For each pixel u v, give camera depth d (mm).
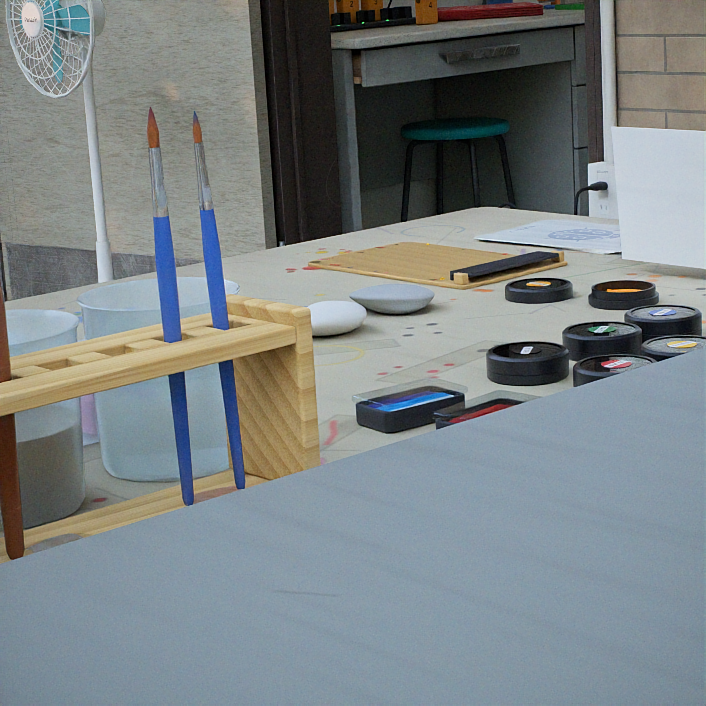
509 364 1019
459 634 561
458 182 5228
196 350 761
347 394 1024
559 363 1022
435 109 5241
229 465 855
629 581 597
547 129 4924
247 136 4127
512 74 4983
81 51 4049
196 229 4294
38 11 3928
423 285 1328
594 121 3412
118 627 584
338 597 598
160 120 4291
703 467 716
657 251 1304
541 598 587
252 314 818
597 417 797
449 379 1045
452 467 736
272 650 557
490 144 5100
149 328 810
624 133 1296
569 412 808
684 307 1133
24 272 4724
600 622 564
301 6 4138
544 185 4973
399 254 1446
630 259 1326
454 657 543
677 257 1291
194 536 669
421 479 722
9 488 738
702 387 837
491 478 718
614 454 740
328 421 969
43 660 560
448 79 5177
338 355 1122
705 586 589
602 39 3358
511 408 821
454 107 5180
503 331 1161
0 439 733
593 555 624
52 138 4545
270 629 574
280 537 662
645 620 563
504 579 606
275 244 4191
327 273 1399
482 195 5164
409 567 623
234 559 642
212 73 4153
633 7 3283
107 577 631
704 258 1273
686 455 733
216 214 4242
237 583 617
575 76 4813
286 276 1397
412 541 649
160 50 4242
